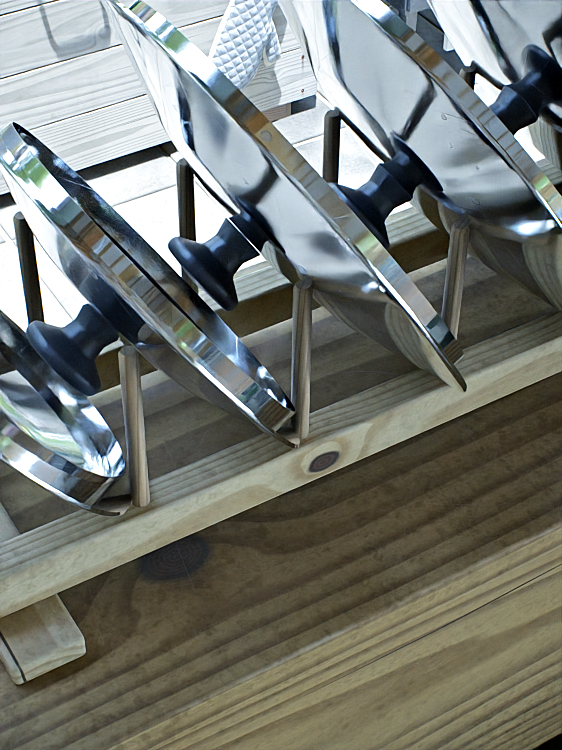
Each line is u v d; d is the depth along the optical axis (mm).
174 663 589
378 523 646
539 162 856
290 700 621
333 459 645
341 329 743
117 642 597
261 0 2917
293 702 623
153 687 581
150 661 590
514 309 756
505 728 756
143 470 590
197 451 678
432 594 623
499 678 716
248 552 633
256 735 623
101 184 3035
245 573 624
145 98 2980
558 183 779
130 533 600
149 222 2940
